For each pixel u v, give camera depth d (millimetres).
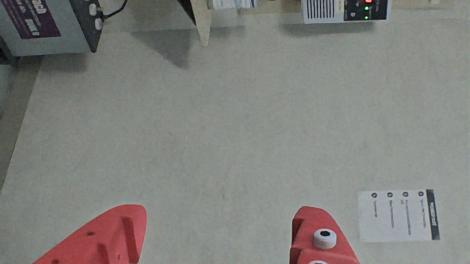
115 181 2189
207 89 2386
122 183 2180
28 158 2306
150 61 2518
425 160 2064
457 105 2180
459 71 2270
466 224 1901
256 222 2017
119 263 114
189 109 2339
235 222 2027
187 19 2556
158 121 2325
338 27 2488
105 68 2531
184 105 2354
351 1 2218
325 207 2014
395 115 2192
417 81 2270
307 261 99
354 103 2249
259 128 2241
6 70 2485
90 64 2558
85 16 2185
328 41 2450
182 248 1997
